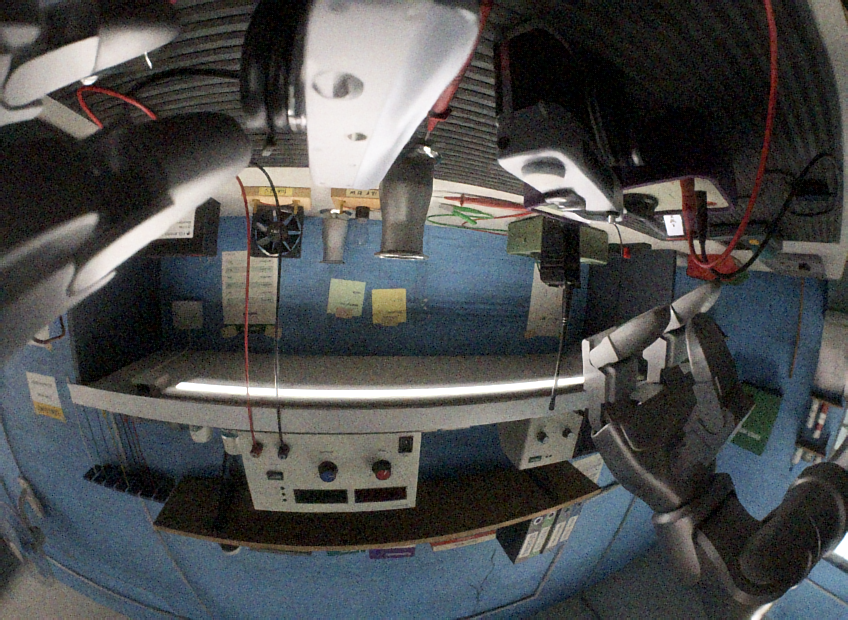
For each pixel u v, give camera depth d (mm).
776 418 830
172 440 568
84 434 483
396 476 395
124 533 536
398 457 391
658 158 124
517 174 113
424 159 238
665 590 948
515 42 85
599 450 155
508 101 94
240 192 373
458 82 123
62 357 446
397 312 658
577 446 538
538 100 84
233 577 655
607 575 1262
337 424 351
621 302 646
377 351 662
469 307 698
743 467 989
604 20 63
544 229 353
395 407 399
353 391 407
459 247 671
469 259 681
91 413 490
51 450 434
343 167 106
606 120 93
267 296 588
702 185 116
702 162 98
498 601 973
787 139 56
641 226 376
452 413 386
